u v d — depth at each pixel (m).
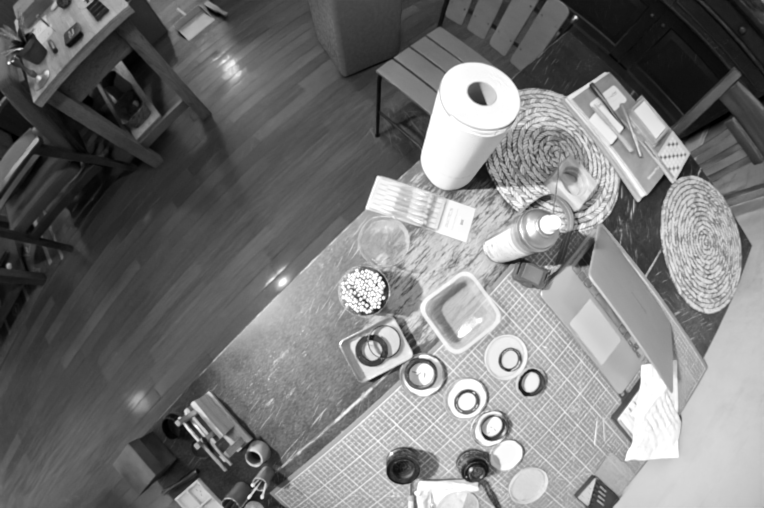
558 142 0.596
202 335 1.283
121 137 1.099
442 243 0.573
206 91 1.473
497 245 0.496
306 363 0.544
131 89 1.171
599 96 0.585
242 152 1.410
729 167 0.573
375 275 0.488
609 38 1.324
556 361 0.534
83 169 1.426
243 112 1.444
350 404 0.532
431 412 0.525
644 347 0.411
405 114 1.427
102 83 1.141
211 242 1.346
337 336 0.551
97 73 0.819
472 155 0.434
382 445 0.517
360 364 0.541
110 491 1.146
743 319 0.510
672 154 0.572
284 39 1.515
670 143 0.577
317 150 1.404
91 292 1.316
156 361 1.264
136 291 1.315
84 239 1.360
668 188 0.588
